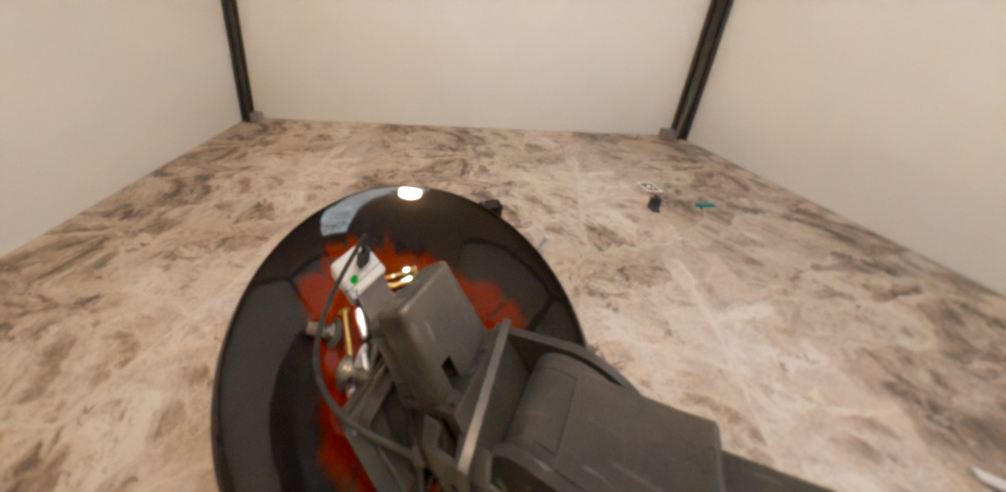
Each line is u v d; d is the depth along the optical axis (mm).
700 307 433
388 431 213
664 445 96
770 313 423
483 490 108
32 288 449
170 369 350
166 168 803
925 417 309
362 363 325
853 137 621
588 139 1027
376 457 202
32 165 541
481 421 125
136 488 260
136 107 736
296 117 1180
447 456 126
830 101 660
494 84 1066
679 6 934
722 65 911
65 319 405
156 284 460
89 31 627
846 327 403
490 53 1033
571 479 96
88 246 532
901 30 561
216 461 205
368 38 1056
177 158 858
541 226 600
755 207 663
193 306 427
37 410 310
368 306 221
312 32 1067
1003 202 450
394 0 1007
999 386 334
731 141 875
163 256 514
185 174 775
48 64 560
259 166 821
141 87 747
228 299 439
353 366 312
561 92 1053
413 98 1111
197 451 284
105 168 668
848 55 633
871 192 592
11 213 514
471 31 1016
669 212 645
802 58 713
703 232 585
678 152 933
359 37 1057
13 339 378
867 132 601
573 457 102
